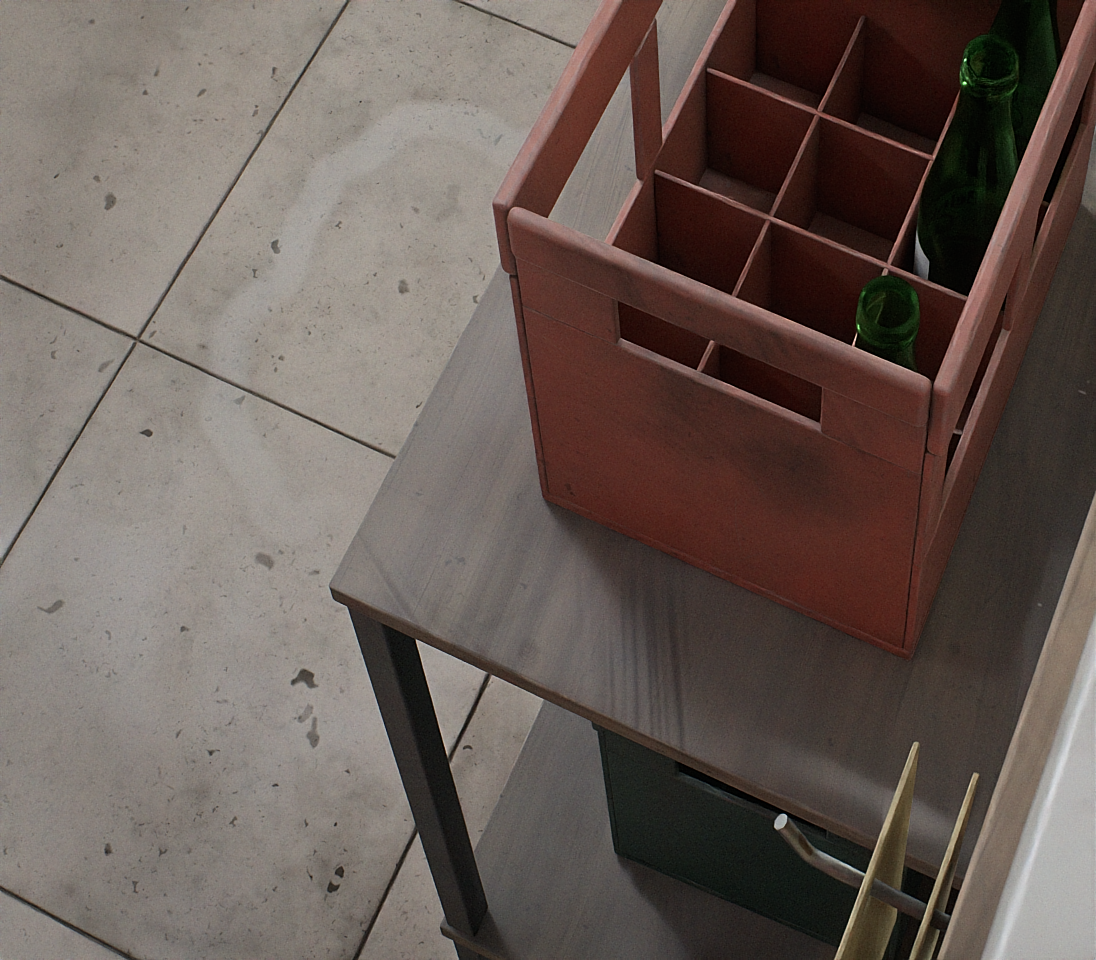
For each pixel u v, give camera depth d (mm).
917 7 1106
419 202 1792
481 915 1378
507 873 1401
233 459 1657
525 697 1574
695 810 1304
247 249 1757
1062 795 318
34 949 1453
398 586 1032
